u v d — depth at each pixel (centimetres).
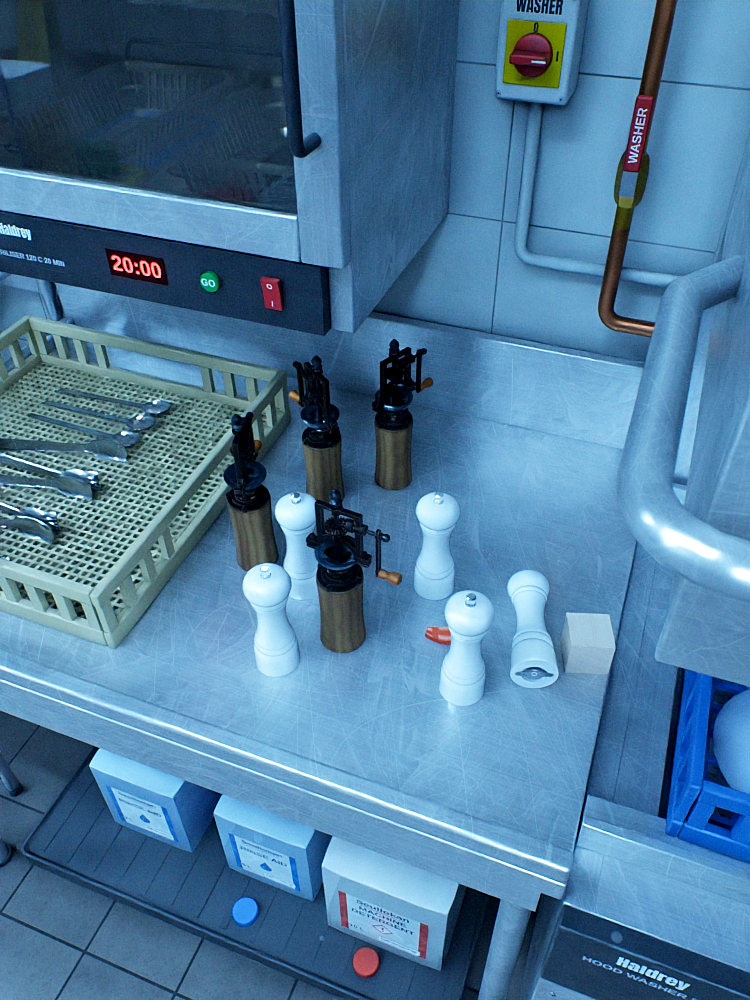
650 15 94.1
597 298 118.3
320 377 105.2
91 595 93.4
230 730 91.4
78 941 157.1
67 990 150.8
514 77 96.7
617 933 78.7
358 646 99.5
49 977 152.4
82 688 92.1
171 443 127.8
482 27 101.2
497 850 78.9
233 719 92.5
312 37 71.5
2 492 119.4
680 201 105.8
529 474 124.0
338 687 95.6
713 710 91.9
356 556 89.6
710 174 102.5
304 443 111.7
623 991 83.3
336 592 91.9
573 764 88.1
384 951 152.1
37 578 95.4
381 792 82.7
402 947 148.1
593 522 116.1
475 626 84.4
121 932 158.3
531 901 84.1
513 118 106.7
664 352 48.8
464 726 91.7
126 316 148.7
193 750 89.7
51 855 165.9
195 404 136.1
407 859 88.4
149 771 154.6
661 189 105.7
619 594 106.1
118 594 106.5
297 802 88.3
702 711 81.4
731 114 97.5
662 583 112.1
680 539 37.5
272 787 88.2
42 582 95.5
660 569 114.1
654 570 114.0
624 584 107.4
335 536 87.9
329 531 87.7
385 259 97.0
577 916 79.9
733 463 40.3
